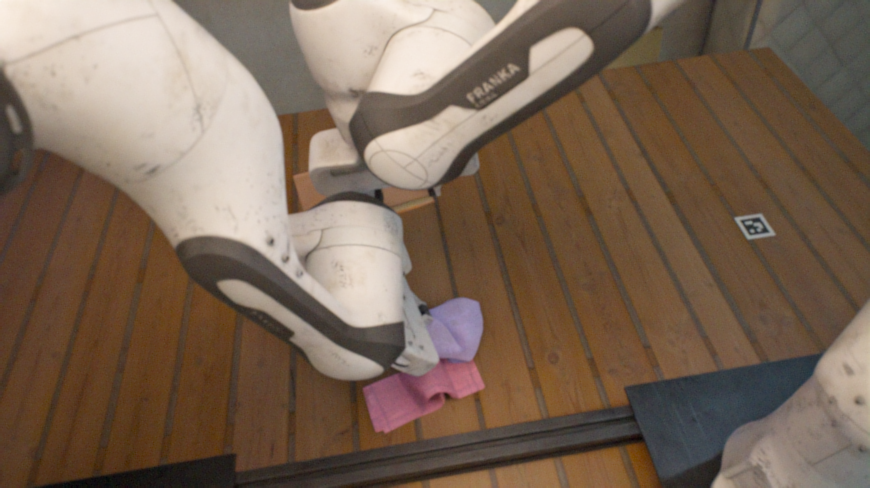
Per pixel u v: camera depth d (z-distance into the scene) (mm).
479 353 862
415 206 1057
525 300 918
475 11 480
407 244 1005
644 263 951
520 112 392
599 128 1173
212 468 728
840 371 397
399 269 552
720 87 1236
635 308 897
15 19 249
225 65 338
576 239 991
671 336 862
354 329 481
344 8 454
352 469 731
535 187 1076
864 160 1073
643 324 878
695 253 958
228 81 336
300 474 729
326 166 638
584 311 899
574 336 872
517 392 819
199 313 937
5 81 234
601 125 1178
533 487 736
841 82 1564
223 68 335
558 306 907
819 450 536
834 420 410
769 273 924
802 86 1222
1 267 1024
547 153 1134
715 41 1581
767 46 1455
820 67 1522
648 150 1123
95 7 266
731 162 1089
